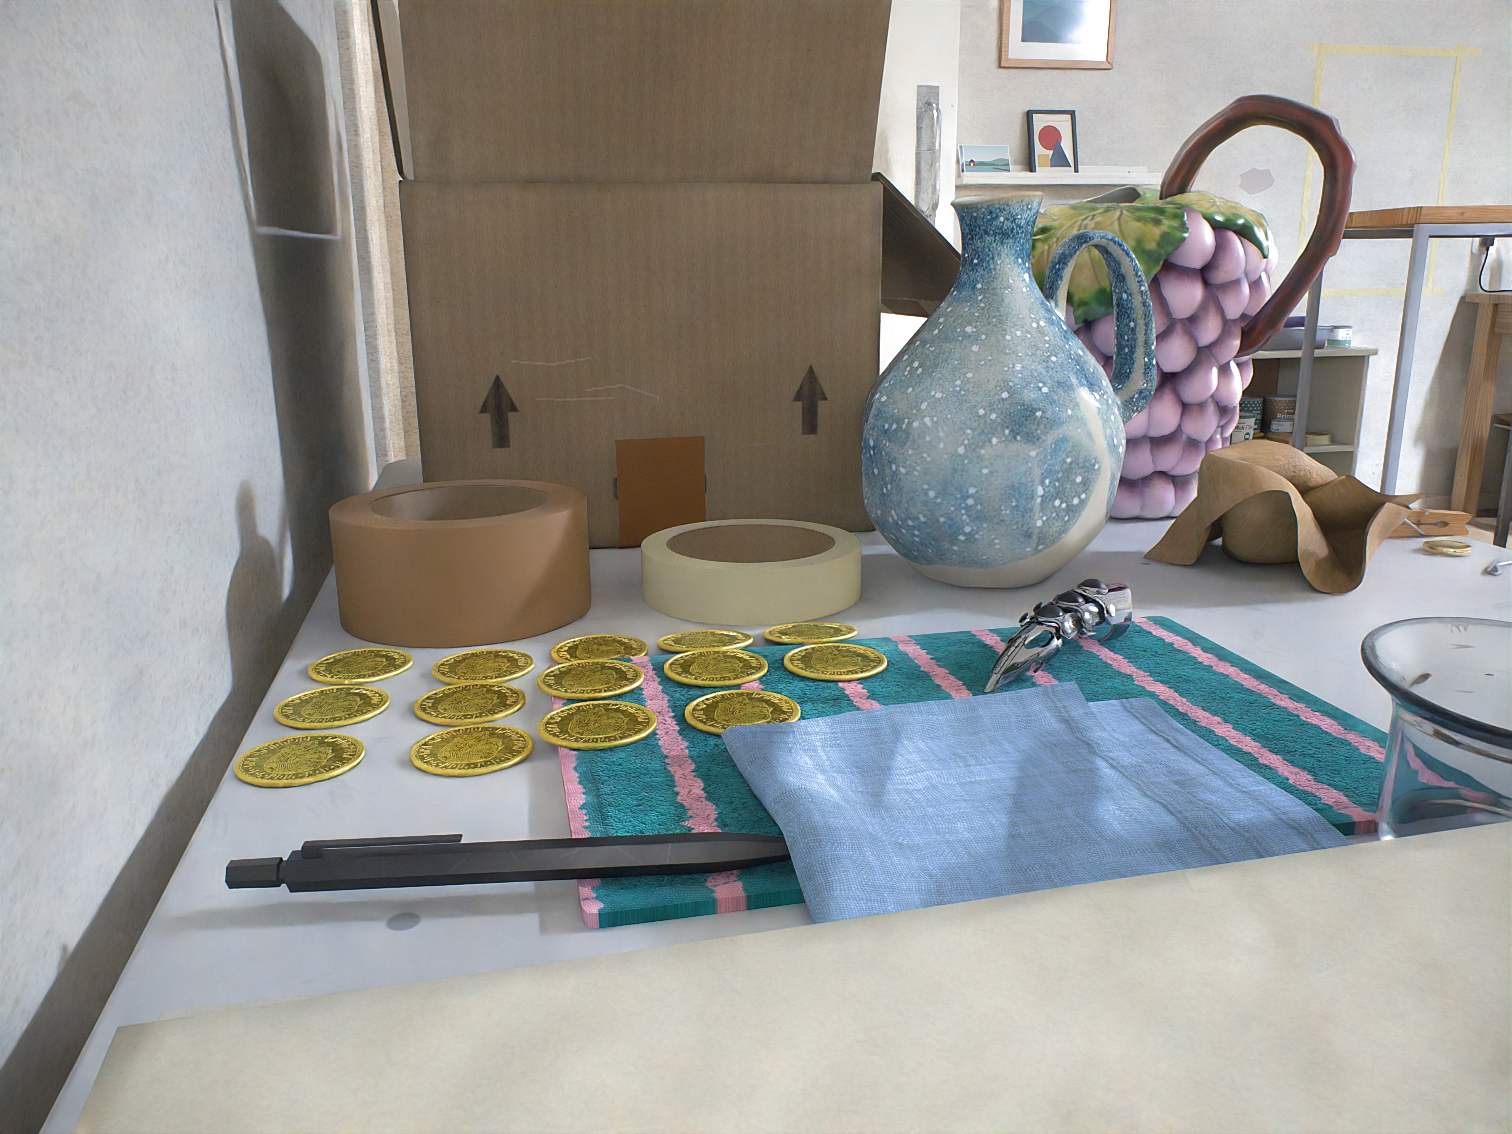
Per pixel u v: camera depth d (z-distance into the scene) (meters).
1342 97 3.733
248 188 0.557
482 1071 0.174
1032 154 3.517
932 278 0.717
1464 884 0.222
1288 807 0.319
